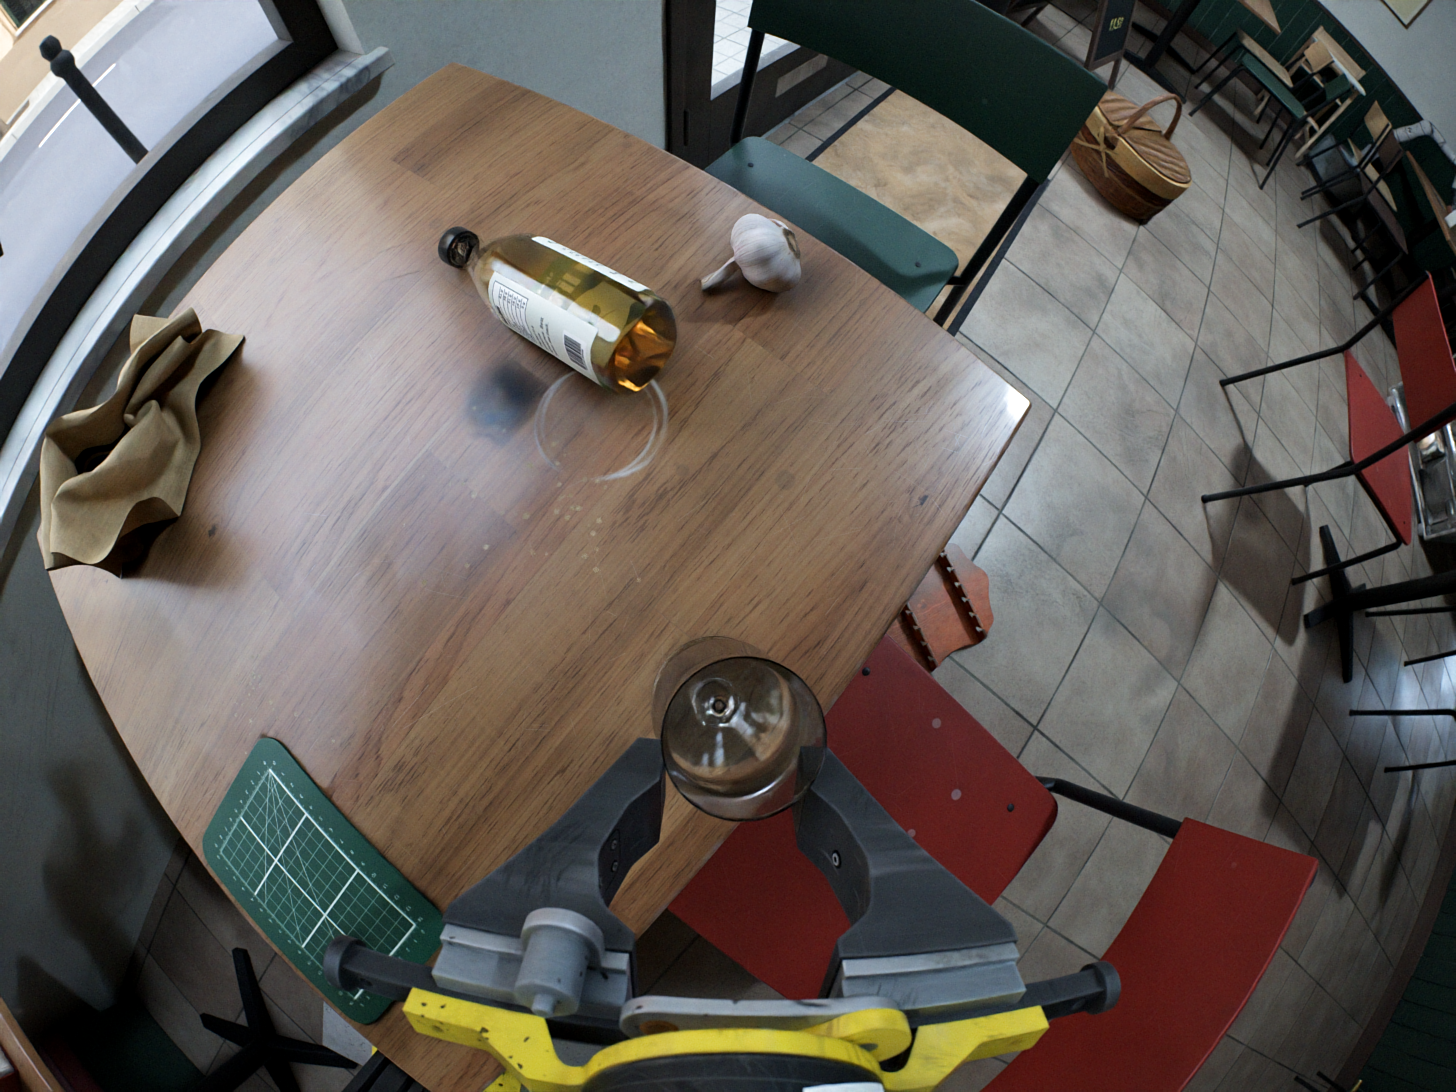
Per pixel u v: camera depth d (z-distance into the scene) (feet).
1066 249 4.289
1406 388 1.884
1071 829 3.364
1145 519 3.823
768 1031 0.228
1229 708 3.579
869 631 1.071
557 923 0.295
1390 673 3.761
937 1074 0.245
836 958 0.327
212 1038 2.588
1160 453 3.947
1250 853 1.060
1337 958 3.078
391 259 1.177
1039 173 1.750
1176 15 4.078
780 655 1.055
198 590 1.006
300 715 0.978
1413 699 3.728
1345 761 3.537
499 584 1.051
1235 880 1.052
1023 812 1.944
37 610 1.302
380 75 1.467
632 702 1.026
